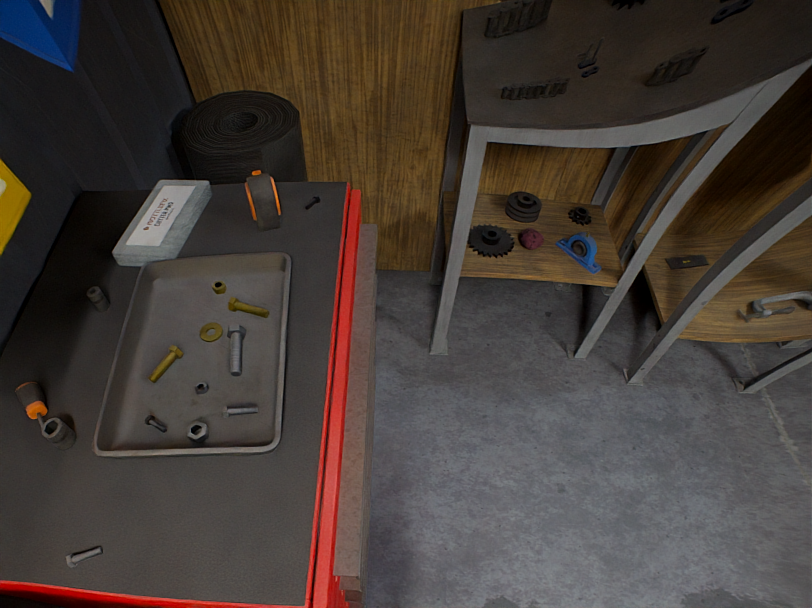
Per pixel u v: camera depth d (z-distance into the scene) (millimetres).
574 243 1378
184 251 748
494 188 1549
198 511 561
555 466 1559
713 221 1597
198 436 584
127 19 1073
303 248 744
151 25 1160
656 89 962
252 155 1093
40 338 681
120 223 789
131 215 797
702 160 1027
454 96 1224
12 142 741
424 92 1261
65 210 820
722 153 1023
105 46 983
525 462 1566
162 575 530
